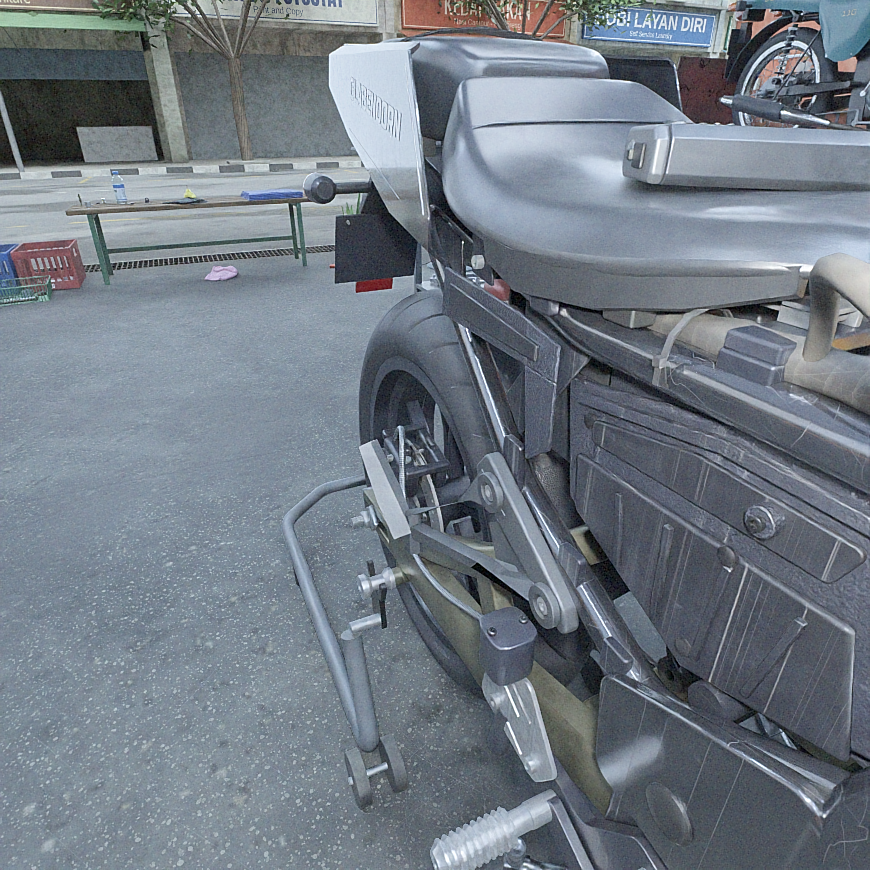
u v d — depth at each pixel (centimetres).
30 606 115.7
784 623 26.5
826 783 24.1
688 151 32.0
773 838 25.7
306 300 323.1
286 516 127.6
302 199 383.6
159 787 83.4
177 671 101.6
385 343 83.1
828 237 23.0
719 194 31.9
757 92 287.3
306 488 153.6
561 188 35.5
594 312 33.2
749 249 24.3
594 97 47.5
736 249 24.6
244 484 155.5
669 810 31.7
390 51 47.6
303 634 109.0
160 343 259.6
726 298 25.6
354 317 293.1
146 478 158.4
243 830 78.2
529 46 50.3
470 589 88.5
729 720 30.9
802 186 32.8
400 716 93.6
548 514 42.5
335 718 93.3
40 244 366.5
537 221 33.2
